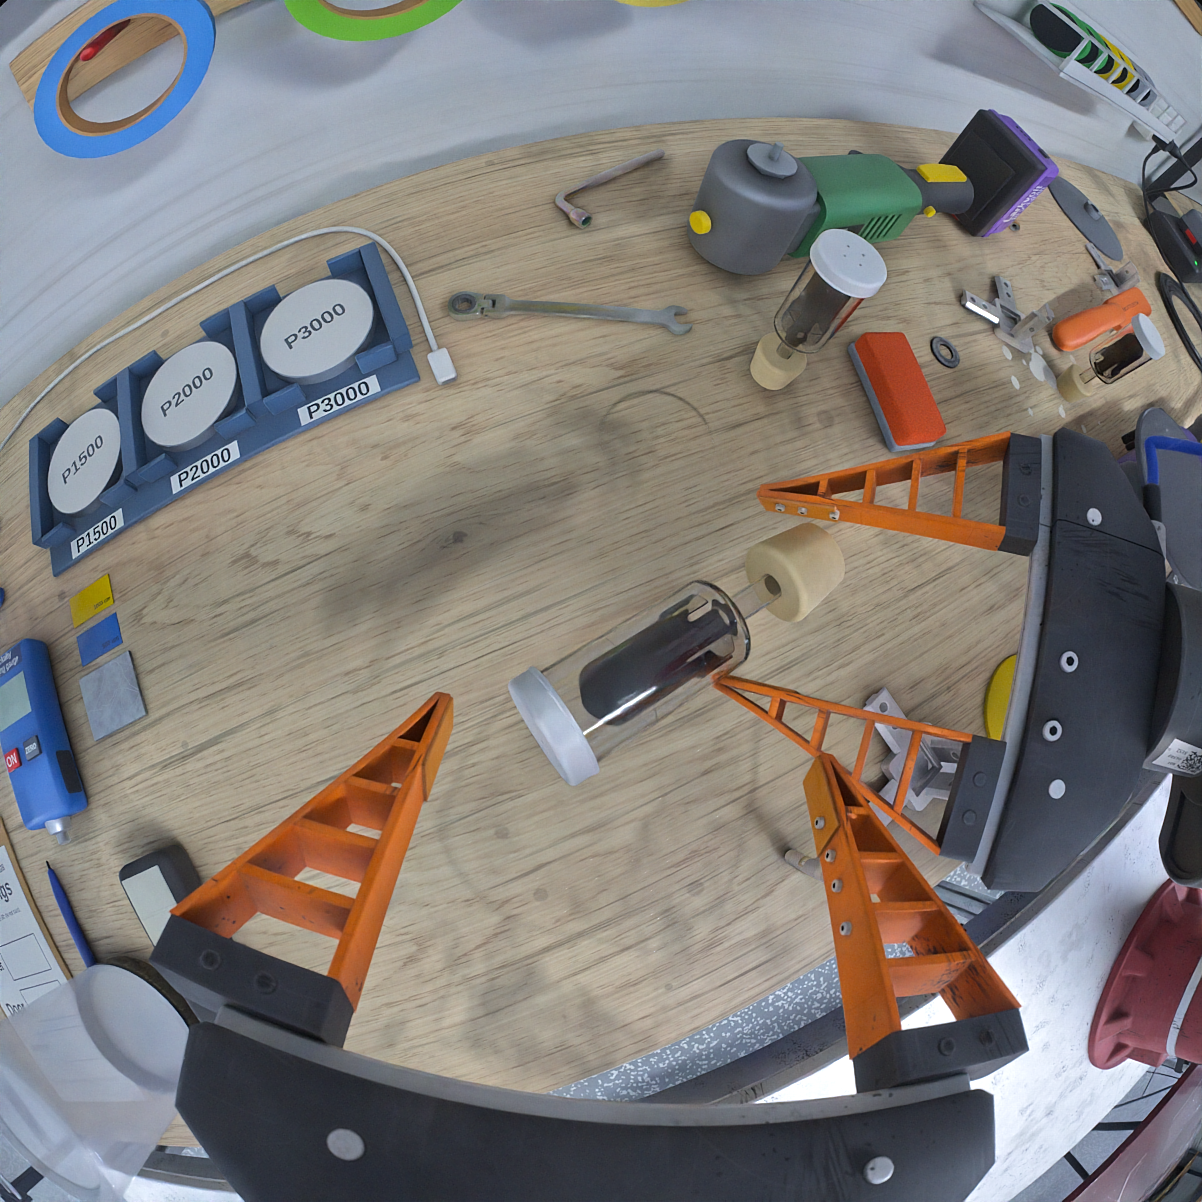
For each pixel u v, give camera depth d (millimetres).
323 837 113
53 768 236
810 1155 63
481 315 333
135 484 287
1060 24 201
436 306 334
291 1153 52
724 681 197
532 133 377
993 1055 79
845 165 313
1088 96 362
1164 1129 312
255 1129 53
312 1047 75
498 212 351
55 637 273
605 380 338
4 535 274
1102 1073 281
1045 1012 286
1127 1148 306
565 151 368
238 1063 63
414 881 284
